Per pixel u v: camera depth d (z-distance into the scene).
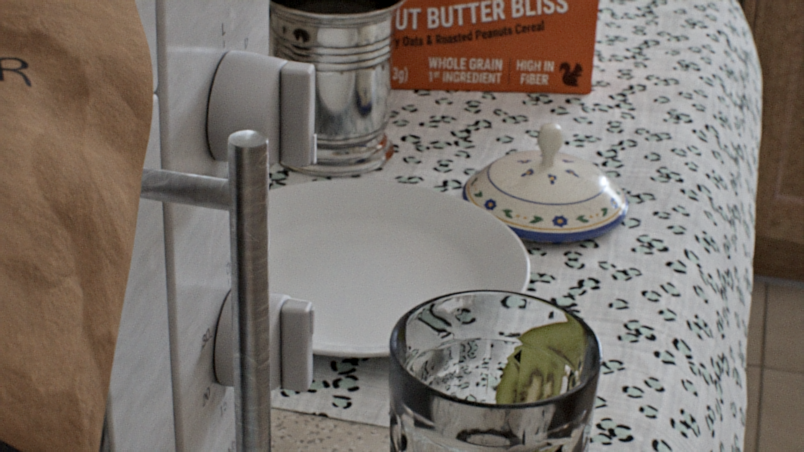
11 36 0.385
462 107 1.012
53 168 0.361
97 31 0.405
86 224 0.365
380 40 0.888
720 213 0.932
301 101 0.528
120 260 0.380
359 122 0.906
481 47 1.018
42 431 0.341
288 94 0.528
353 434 0.696
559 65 1.026
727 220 0.940
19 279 0.340
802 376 2.356
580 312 0.792
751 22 2.328
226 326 0.568
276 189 0.856
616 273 0.826
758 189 2.459
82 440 0.354
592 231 0.848
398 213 0.857
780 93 2.372
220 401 0.589
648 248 0.851
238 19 0.542
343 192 0.864
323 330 0.760
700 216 0.901
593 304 0.799
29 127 0.364
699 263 0.857
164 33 0.472
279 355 0.581
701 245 0.875
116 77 0.399
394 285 0.800
